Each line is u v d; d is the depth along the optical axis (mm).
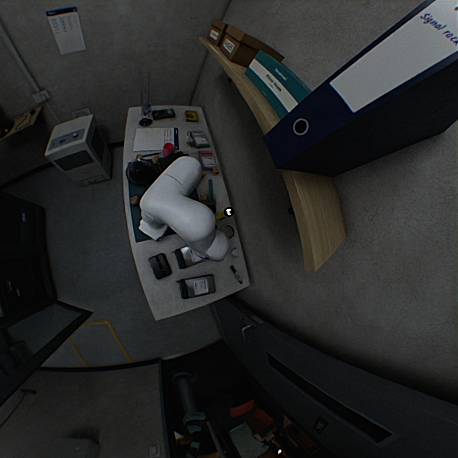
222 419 1041
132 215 600
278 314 612
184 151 767
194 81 847
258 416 746
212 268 726
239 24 224
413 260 101
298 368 295
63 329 434
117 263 1208
